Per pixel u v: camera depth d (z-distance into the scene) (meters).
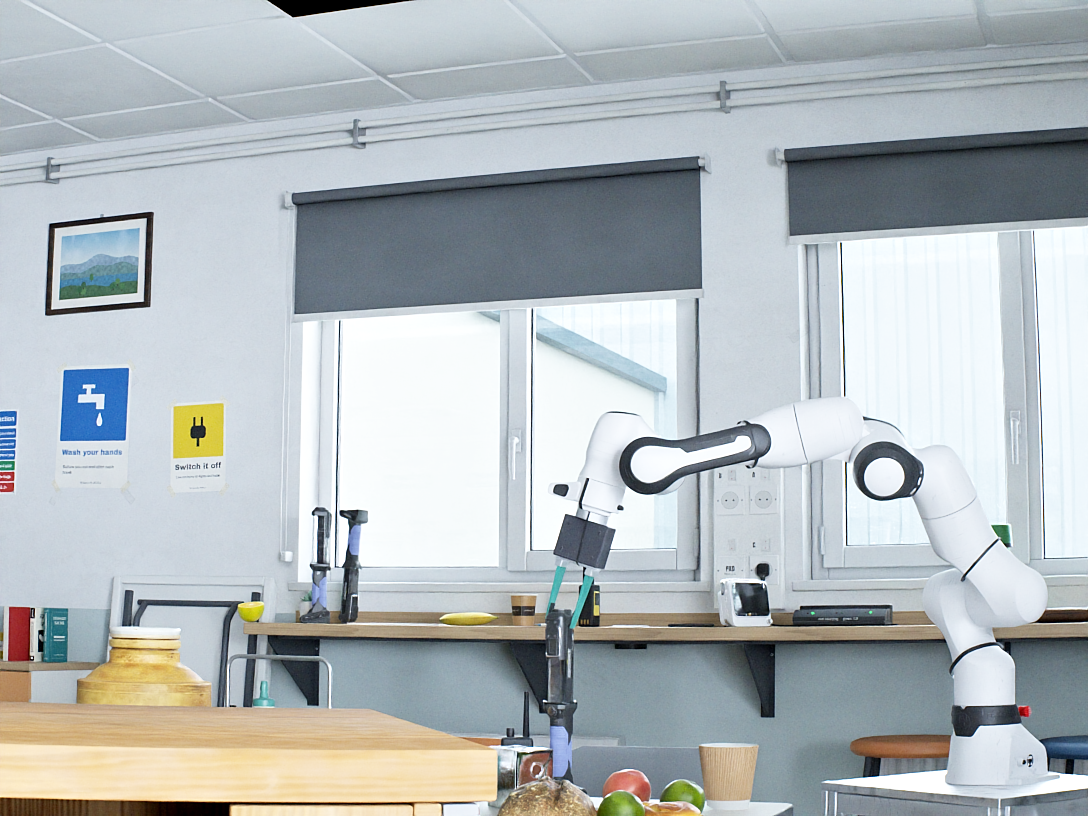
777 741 4.812
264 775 1.076
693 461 2.932
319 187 5.615
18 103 5.513
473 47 4.962
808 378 5.040
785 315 4.973
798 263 4.979
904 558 4.847
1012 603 2.910
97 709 1.453
